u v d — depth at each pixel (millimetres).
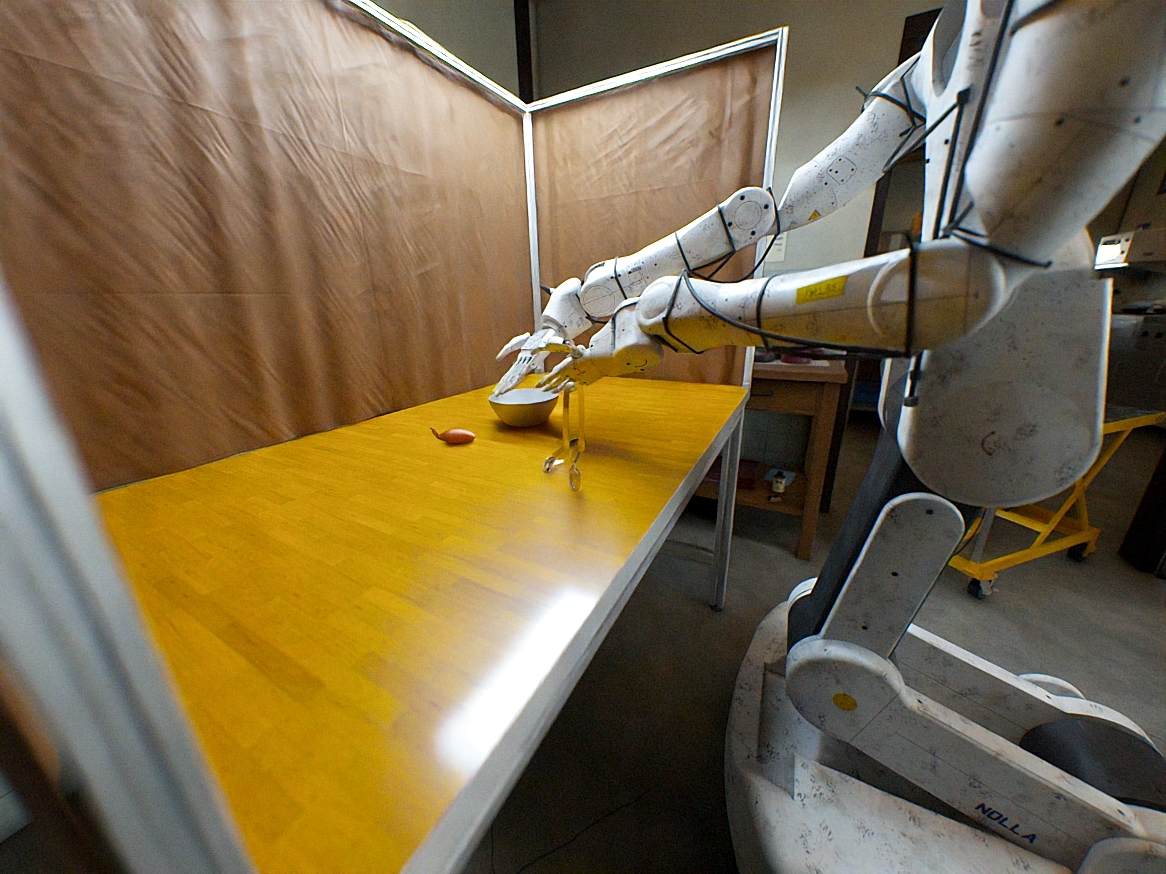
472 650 322
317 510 549
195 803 119
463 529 494
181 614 368
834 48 1582
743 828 608
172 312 661
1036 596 1483
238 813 222
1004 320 404
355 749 252
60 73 540
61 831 108
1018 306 397
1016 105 275
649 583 1599
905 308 349
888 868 512
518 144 1334
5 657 86
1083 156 260
